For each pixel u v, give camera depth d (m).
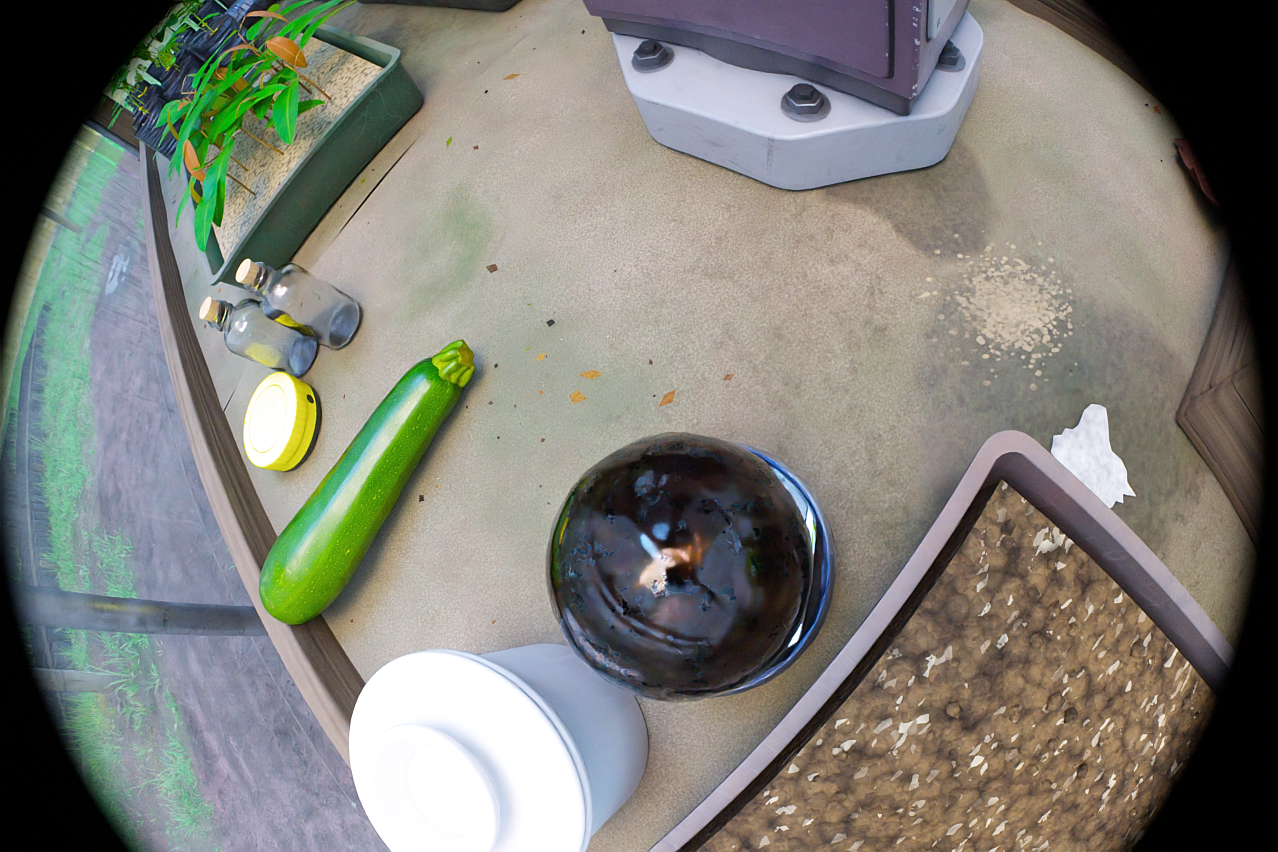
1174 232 0.209
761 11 0.204
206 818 1.393
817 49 0.209
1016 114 0.255
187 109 0.387
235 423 0.408
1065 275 0.236
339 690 0.293
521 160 0.358
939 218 0.263
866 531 0.250
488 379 0.328
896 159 0.259
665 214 0.314
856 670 0.219
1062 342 0.232
